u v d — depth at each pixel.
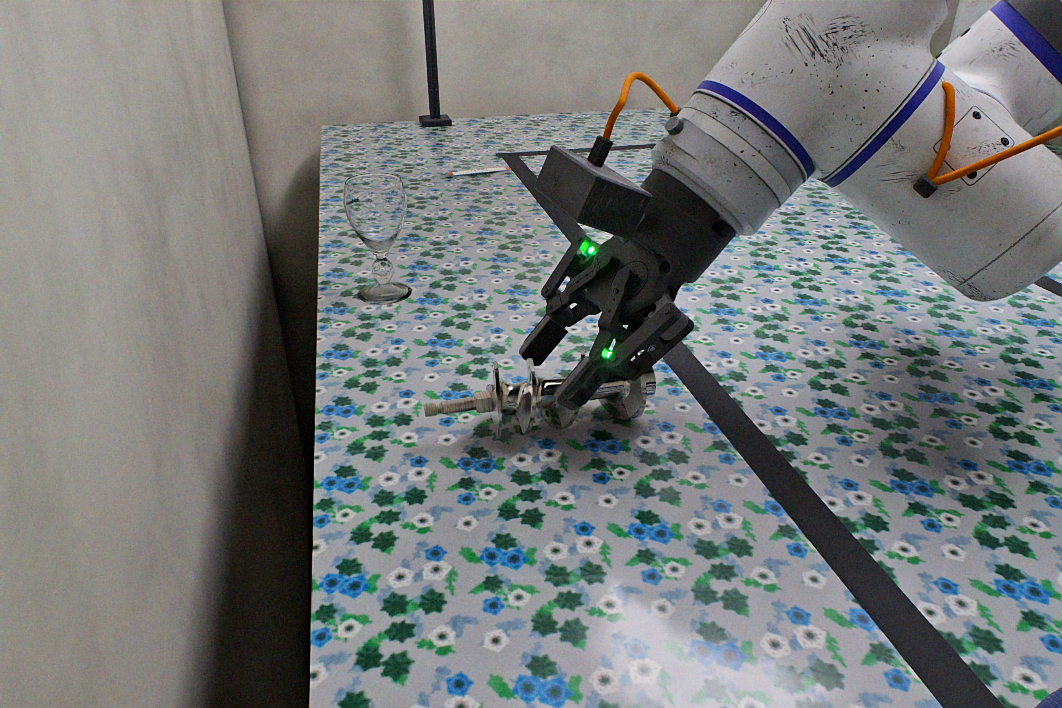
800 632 0.410
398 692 0.378
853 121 0.476
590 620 0.418
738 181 0.488
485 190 1.132
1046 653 0.397
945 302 0.778
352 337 0.716
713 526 0.484
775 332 0.721
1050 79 0.543
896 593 0.433
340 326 0.736
